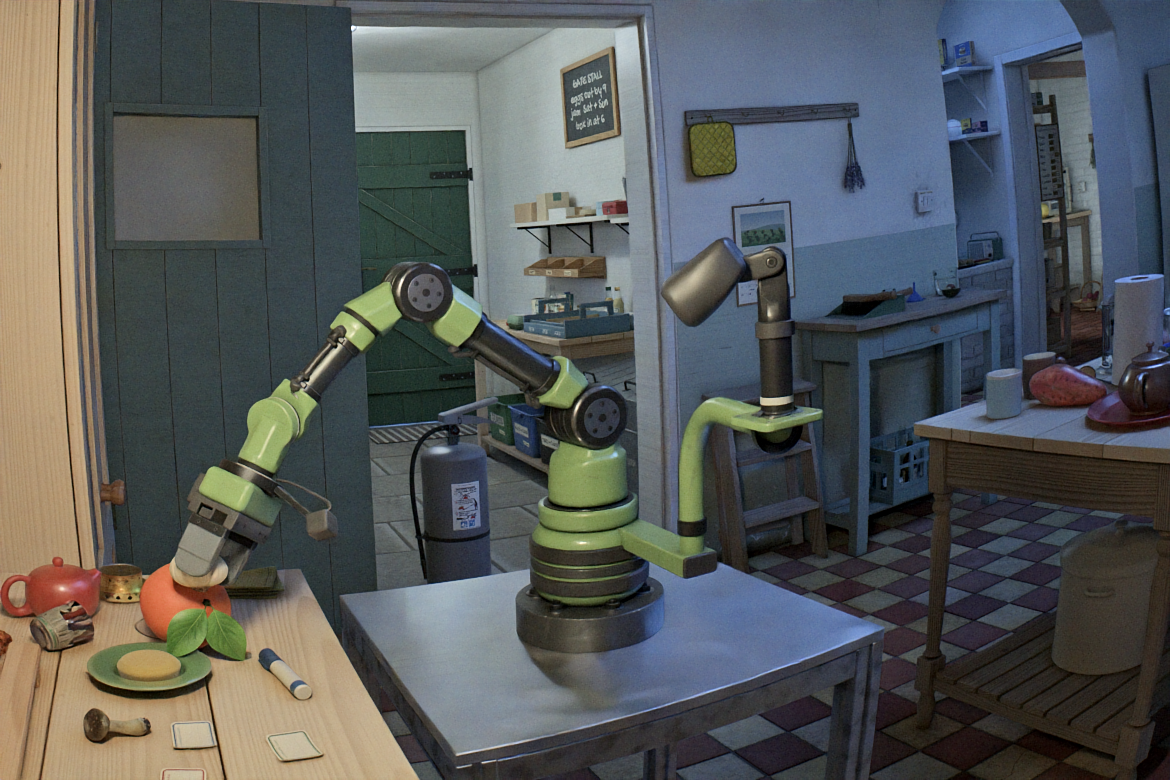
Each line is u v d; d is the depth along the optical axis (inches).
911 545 112.55
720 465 123.36
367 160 266.38
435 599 46.10
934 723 63.45
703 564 34.68
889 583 100.94
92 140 72.01
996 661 62.04
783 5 144.85
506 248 252.92
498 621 42.35
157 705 29.93
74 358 48.88
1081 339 233.39
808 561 115.59
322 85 121.66
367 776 25.05
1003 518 113.06
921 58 150.09
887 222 141.41
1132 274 156.53
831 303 135.74
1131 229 158.35
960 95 238.21
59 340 48.87
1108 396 61.40
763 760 64.99
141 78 112.57
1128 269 157.76
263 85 118.55
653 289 131.86
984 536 108.23
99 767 24.50
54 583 37.79
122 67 111.92
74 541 46.27
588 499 40.60
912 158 145.27
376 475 195.33
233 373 108.91
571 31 217.71
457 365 258.45
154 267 108.17
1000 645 64.83
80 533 46.51
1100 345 217.68
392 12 130.23
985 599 87.64
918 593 95.25
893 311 125.26
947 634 81.54
